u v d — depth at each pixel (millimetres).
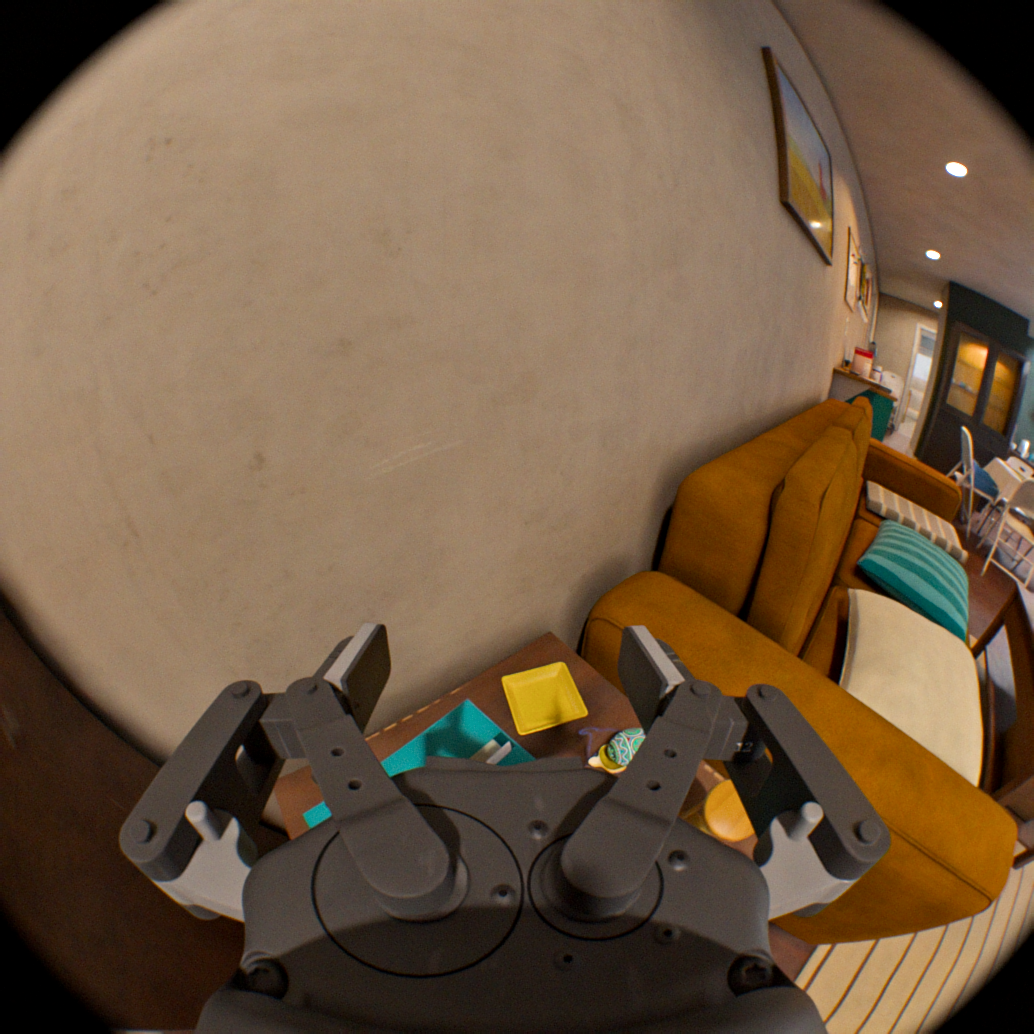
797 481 397
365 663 100
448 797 53
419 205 192
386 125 137
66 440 107
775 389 817
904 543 682
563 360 348
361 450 267
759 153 351
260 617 266
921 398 5593
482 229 230
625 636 122
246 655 268
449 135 165
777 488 451
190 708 241
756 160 357
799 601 445
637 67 171
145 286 108
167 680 217
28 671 86
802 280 688
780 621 460
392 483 299
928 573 574
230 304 155
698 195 334
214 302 147
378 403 258
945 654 372
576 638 659
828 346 1168
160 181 71
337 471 262
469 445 330
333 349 216
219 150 85
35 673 93
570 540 499
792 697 352
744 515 465
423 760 305
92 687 158
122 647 178
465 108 154
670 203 317
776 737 61
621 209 288
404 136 150
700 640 445
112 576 161
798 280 667
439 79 125
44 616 115
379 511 302
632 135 236
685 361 483
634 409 457
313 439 238
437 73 121
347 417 248
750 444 643
